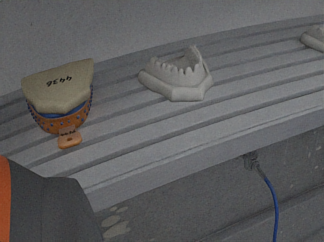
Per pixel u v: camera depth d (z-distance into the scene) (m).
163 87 0.455
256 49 0.553
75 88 0.396
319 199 0.935
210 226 0.809
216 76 0.497
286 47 0.567
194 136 0.419
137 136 0.411
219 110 0.452
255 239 0.876
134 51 0.540
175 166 0.401
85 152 0.390
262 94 0.481
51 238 0.217
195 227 0.787
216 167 0.736
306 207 0.921
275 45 0.567
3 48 0.431
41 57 0.468
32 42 0.450
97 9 0.479
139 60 0.512
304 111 0.469
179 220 0.753
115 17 0.498
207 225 0.803
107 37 0.507
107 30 0.502
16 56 0.447
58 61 0.484
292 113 0.464
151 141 0.413
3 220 0.203
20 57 0.451
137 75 0.491
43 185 0.237
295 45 0.574
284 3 0.634
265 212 0.875
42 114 0.389
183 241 0.788
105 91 0.459
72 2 0.455
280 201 0.894
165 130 0.421
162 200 0.705
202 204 0.765
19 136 0.399
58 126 0.396
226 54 0.536
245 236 0.851
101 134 0.409
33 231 0.214
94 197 0.365
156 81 0.458
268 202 0.873
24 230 0.211
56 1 0.442
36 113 0.394
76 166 0.378
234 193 0.799
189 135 0.419
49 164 0.375
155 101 0.458
